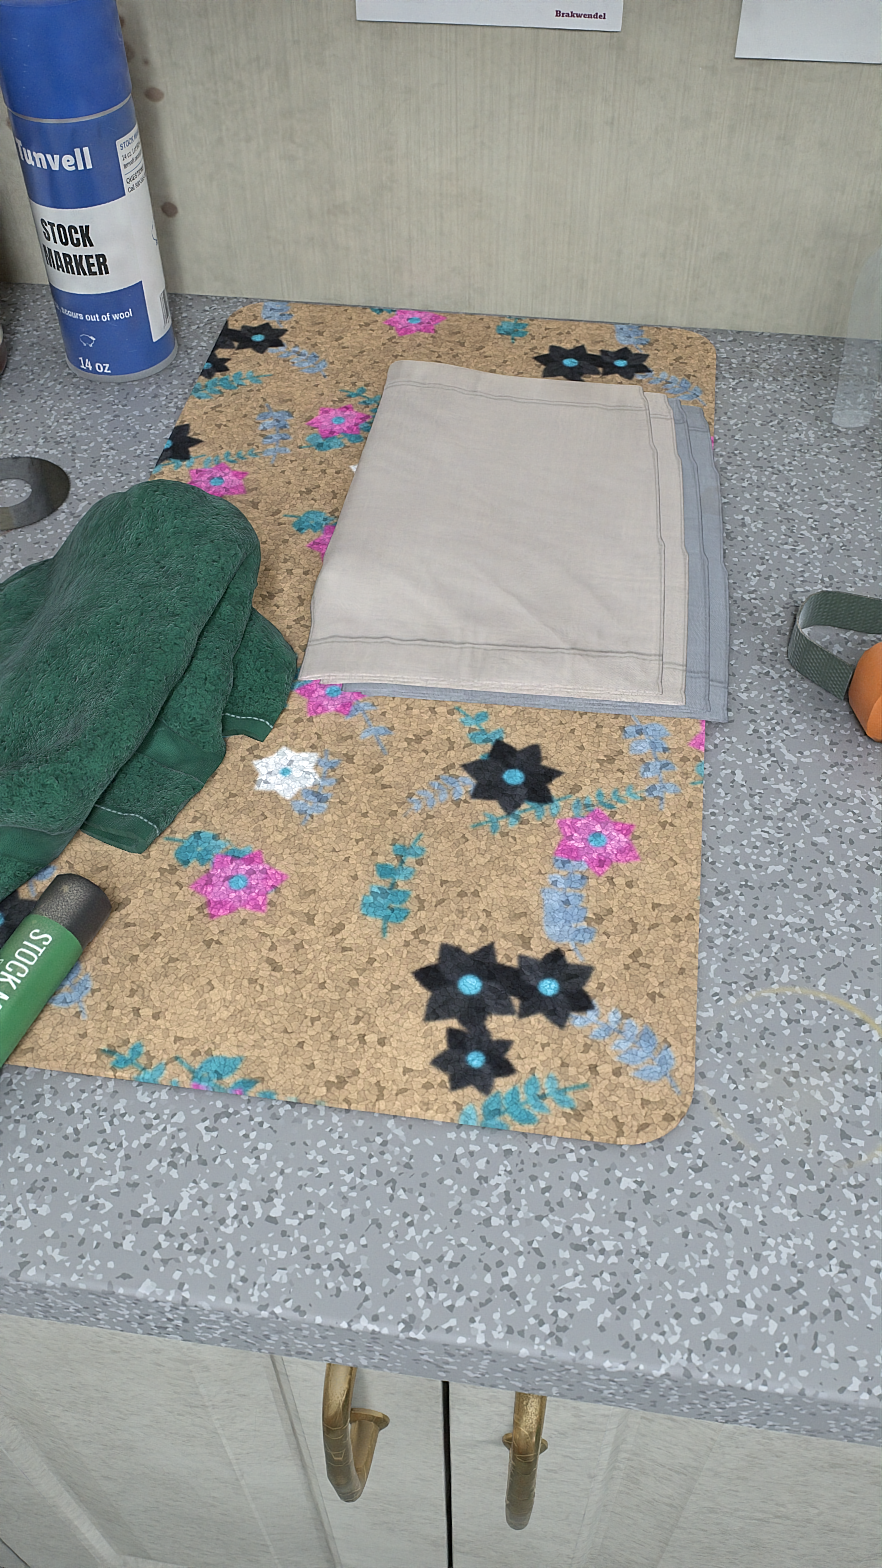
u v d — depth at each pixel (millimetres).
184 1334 454
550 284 816
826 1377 413
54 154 688
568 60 721
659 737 588
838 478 716
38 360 803
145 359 782
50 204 710
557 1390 440
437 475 697
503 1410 589
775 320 812
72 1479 829
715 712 595
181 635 558
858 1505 618
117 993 504
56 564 639
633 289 811
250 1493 773
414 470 698
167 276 850
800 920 526
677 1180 456
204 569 574
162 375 790
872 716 572
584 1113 470
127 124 697
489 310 835
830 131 728
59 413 765
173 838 554
